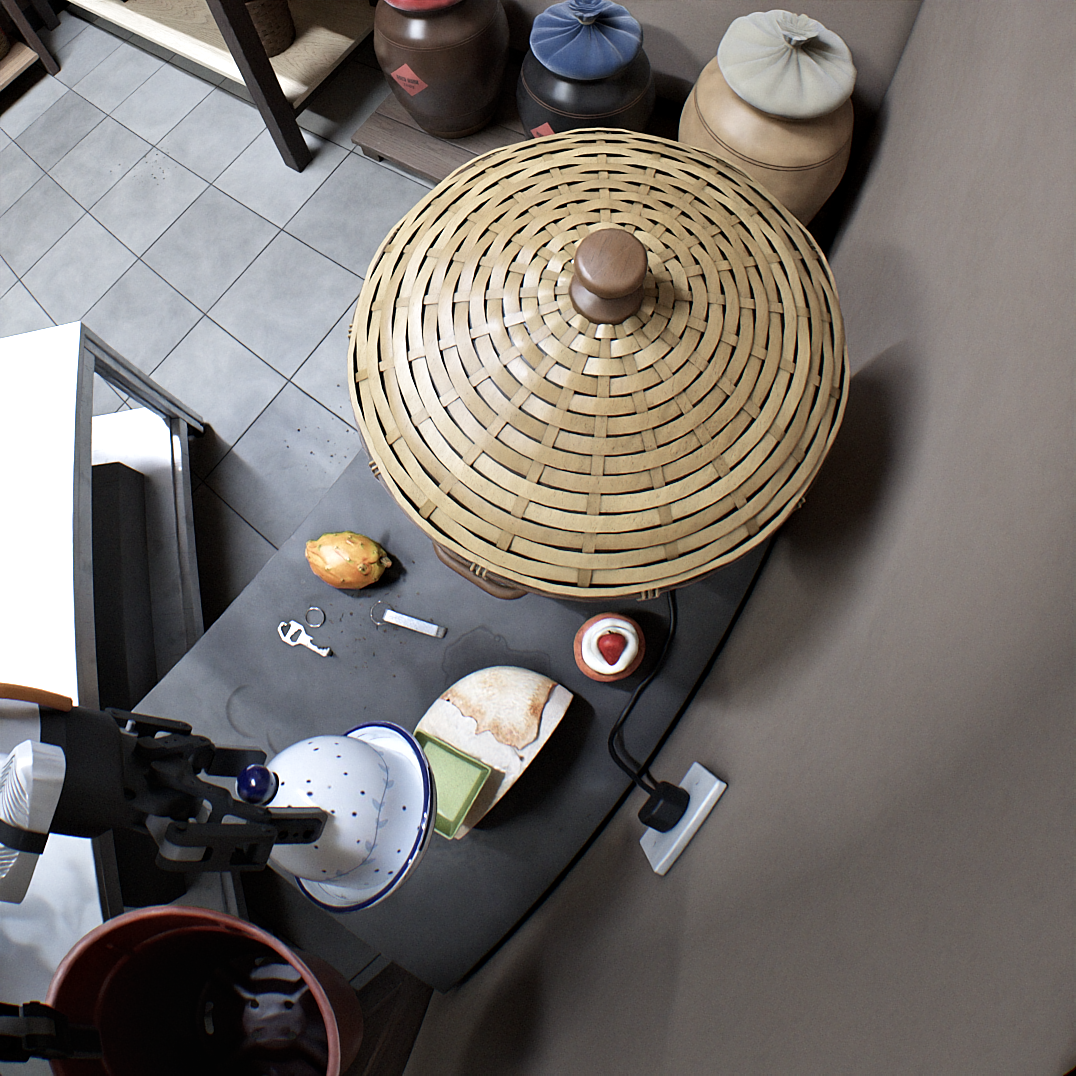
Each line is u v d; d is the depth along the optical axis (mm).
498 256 409
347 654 572
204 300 1578
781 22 943
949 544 224
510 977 226
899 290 559
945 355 364
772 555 531
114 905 363
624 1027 99
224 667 578
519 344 357
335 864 205
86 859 394
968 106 518
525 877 346
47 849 400
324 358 1397
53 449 827
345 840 214
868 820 122
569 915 265
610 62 1162
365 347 418
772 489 280
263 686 556
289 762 263
